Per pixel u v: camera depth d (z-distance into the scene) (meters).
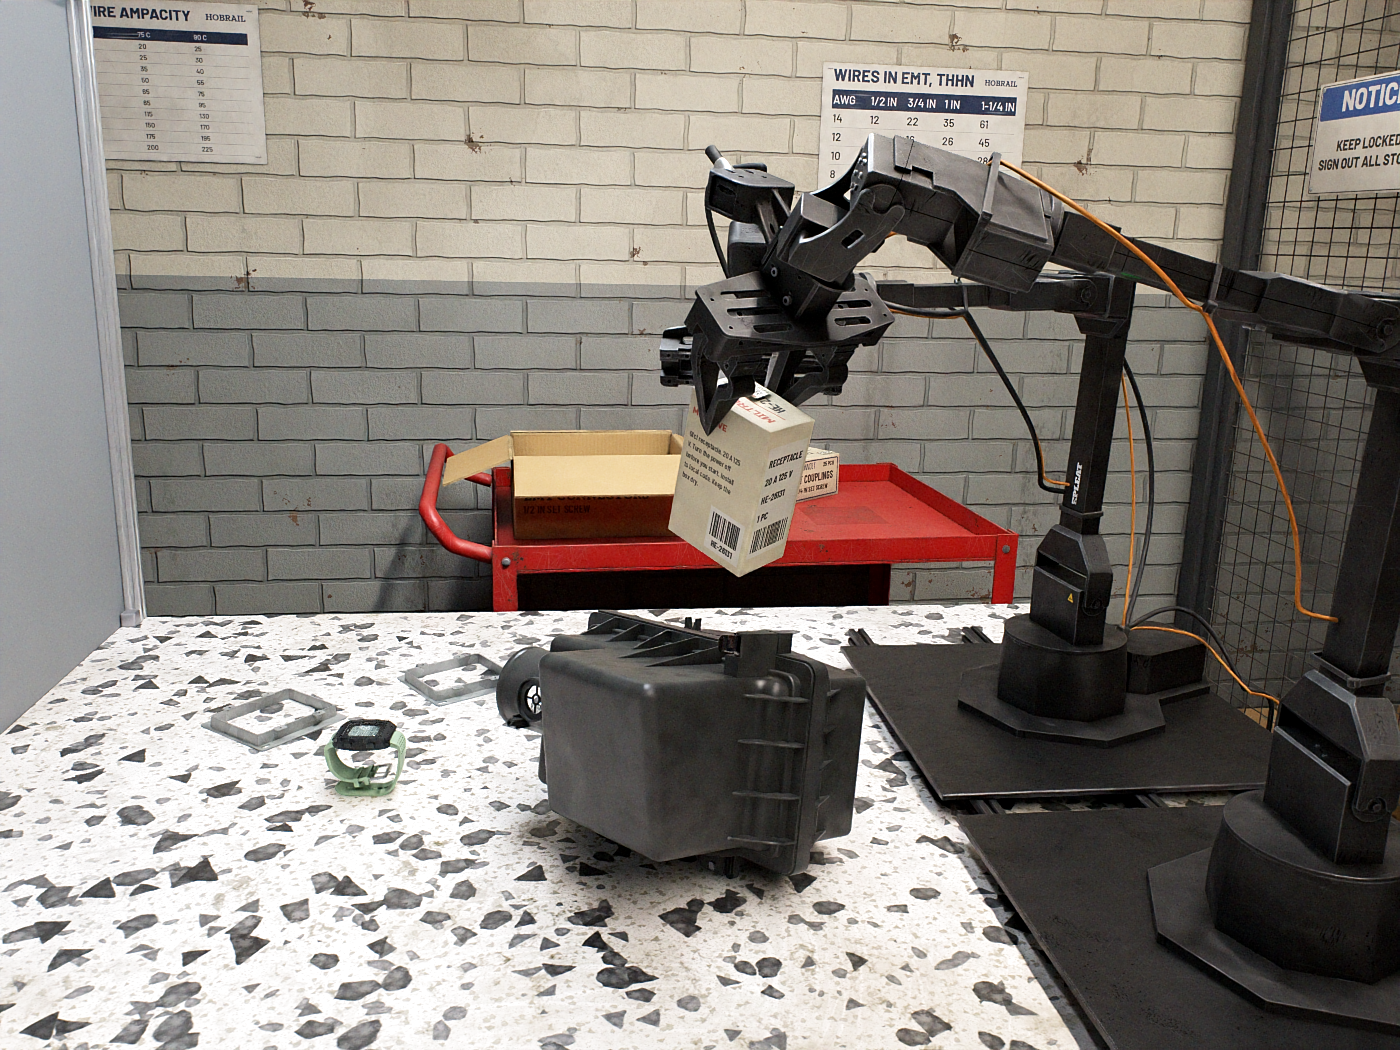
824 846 0.970
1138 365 2.525
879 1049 0.728
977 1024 0.753
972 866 0.945
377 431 2.320
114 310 1.386
